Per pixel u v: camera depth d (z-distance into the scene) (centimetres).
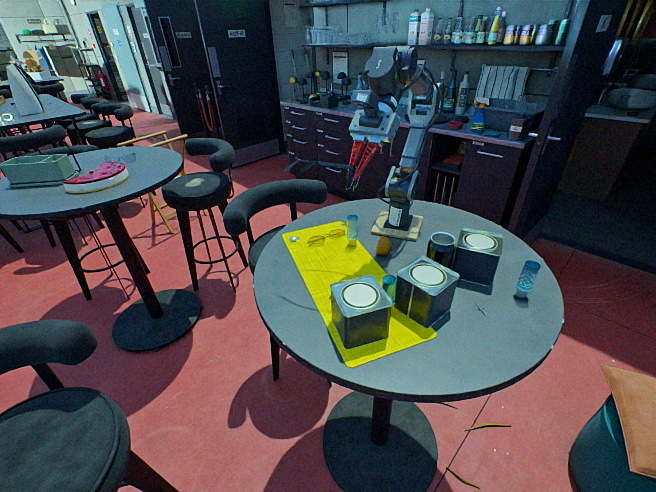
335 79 358.5
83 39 901.0
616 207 317.7
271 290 83.0
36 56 516.5
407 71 69.6
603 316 203.9
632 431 105.1
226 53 378.4
